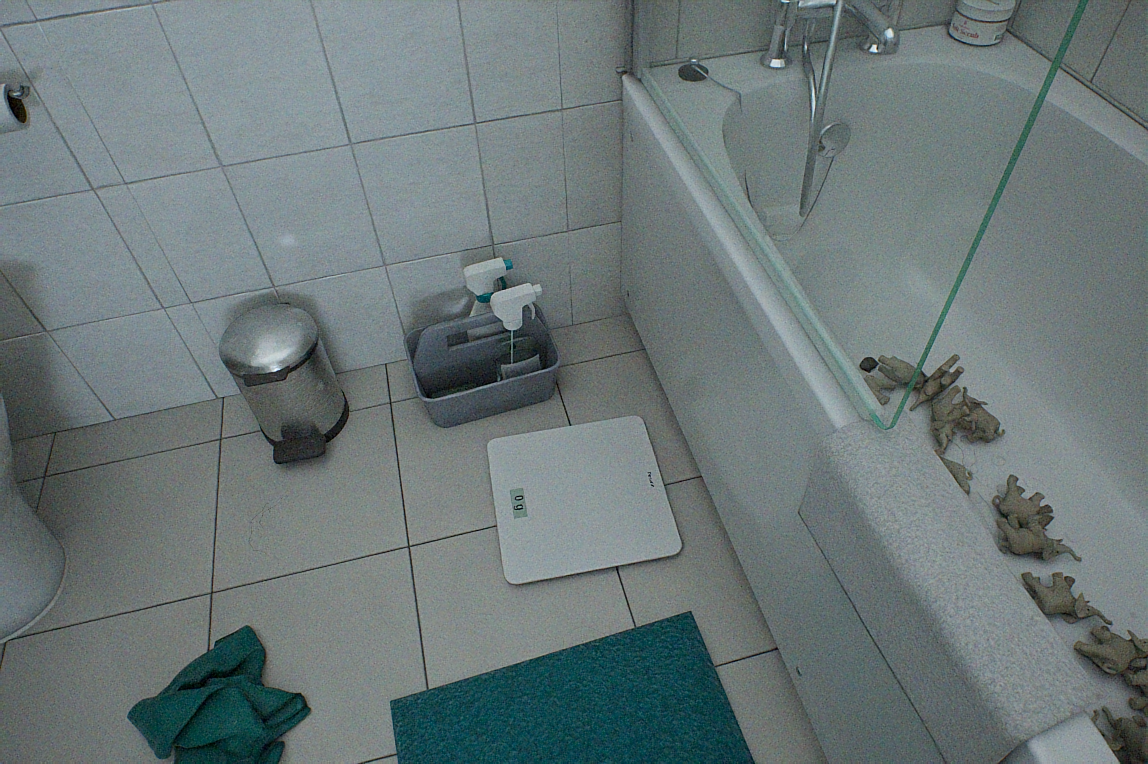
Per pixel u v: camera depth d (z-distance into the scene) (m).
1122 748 0.907
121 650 1.190
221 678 1.115
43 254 1.207
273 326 1.295
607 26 1.172
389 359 1.575
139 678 1.160
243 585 1.263
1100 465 1.158
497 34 1.138
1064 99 1.137
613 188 1.402
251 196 1.229
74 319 1.310
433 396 1.475
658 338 1.371
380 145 1.222
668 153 1.069
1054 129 1.148
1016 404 1.258
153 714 1.069
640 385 1.523
